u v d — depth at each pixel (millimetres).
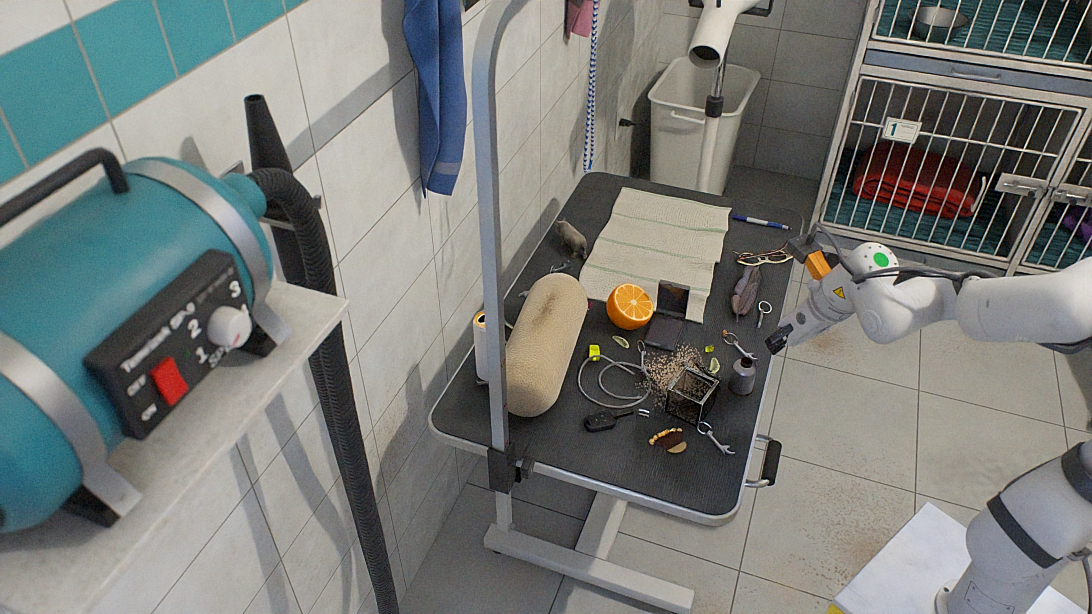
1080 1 2553
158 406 635
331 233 1228
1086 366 2506
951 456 2237
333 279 969
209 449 710
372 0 1182
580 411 1538
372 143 1279
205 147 928
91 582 612
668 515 2088
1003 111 2869
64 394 569
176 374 638
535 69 1908
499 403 1320
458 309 1806
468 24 1506
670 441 1479
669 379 1603
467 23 1501
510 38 1716
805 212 3144
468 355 1653
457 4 1251
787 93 3141
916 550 1367
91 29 749
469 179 1688
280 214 939
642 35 2870
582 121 2398
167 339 627
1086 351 2556
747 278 1797
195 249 675
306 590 1431
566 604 1900
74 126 757
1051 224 2766
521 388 1447
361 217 1302
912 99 2956
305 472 1327
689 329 1715
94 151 638
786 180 3321
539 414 1489
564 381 1598
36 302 579
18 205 584
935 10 2388
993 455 2240
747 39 3066
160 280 644
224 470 1112
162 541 1023
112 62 780
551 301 1586
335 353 1022
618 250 1919
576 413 1534
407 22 1225
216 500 1111
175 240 664
